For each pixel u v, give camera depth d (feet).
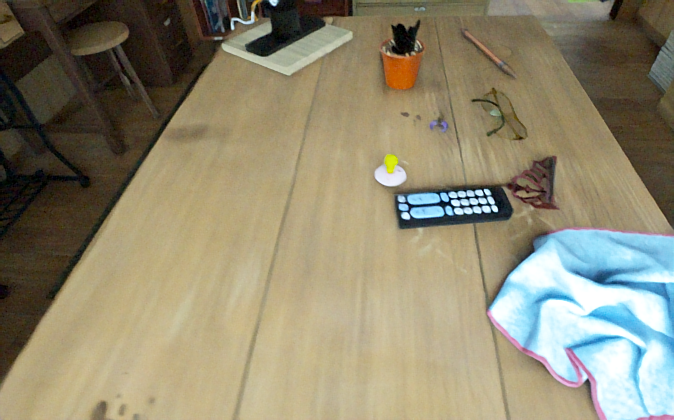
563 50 7.628
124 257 1.633
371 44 2.895
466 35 2.880
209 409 1.206
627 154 5.436
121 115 6.743
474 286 1.462
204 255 1.622
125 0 6.243
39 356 1.348
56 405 1.232
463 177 1.872
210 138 2.182
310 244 1.636
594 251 1.528
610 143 1.994
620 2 8.254
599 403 1.149
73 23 6.588
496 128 2.123
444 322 1.370
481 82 2.458
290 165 1.990
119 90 7.350
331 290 1.481
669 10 7.310
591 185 1.794
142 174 1.997
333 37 2.875
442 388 1.218
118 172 5.684
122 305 1.475
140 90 6.218
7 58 5.553
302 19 3.055
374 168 1.944
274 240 1.660
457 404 1.183
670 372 1.189
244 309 1.442
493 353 1.285
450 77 2.516
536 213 1.693
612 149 1.961
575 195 1.755
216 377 1.274
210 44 8.138
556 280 1.337
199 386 1.256
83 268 1.603
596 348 1.230
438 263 1.541
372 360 1.290
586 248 1.541
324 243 1.637
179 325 1.408
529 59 2.638
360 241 1.635
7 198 4.933
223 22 7.894
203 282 1.531
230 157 2.057
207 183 1.926
